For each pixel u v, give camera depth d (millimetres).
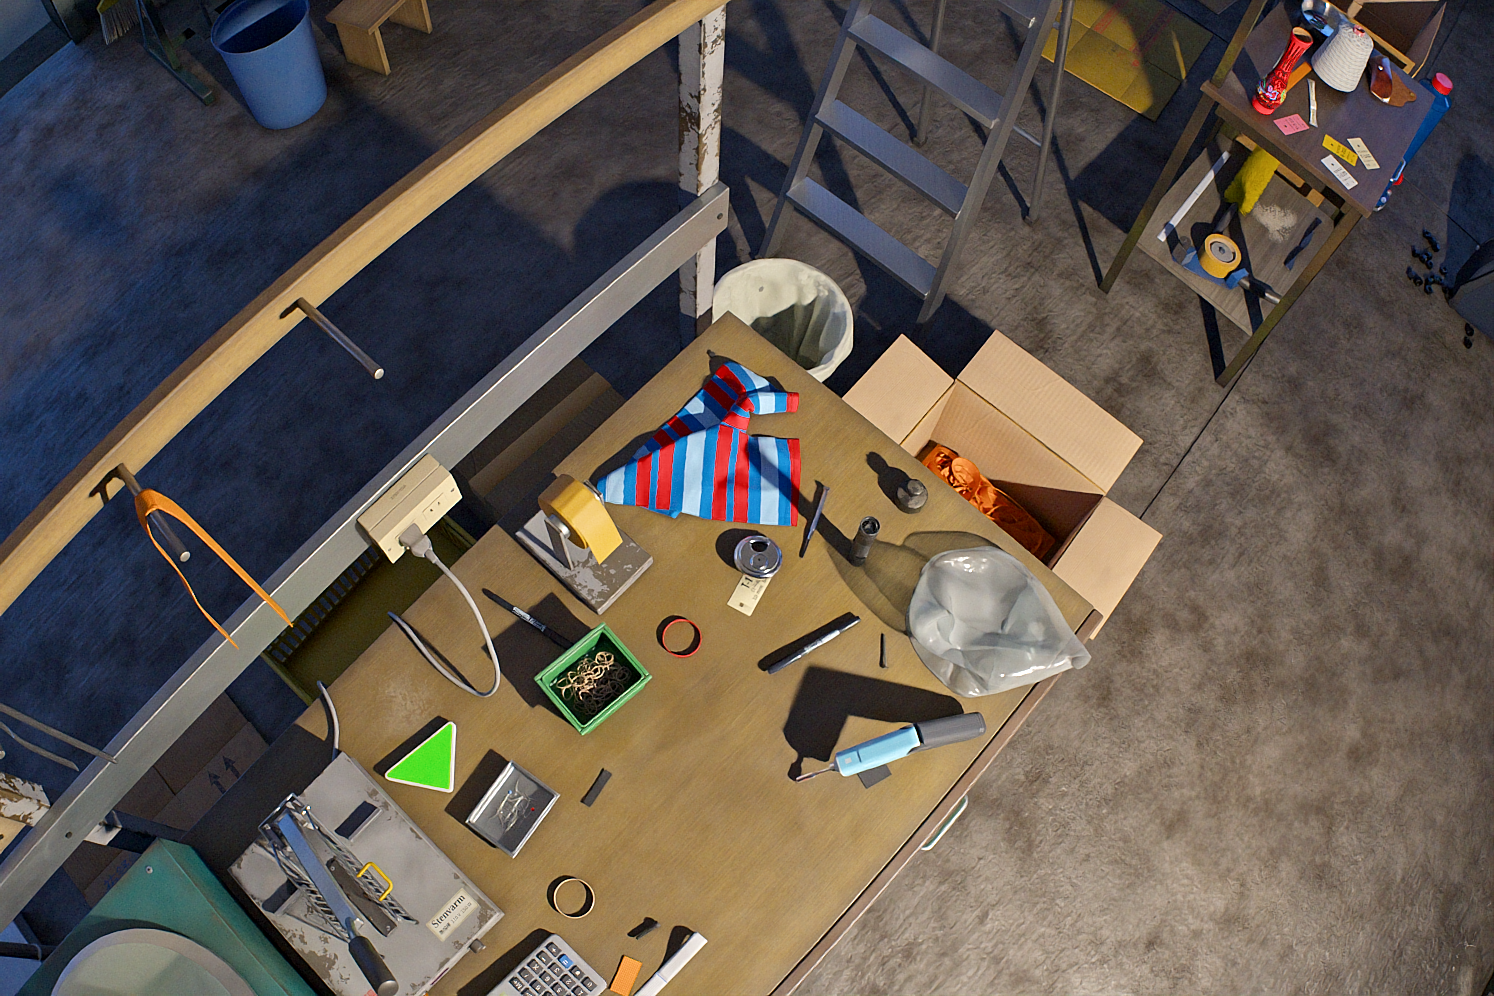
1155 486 2503
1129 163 2905
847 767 1369
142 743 1122
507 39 2981
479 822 1369
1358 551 2465
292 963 1269
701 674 1466
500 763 1405
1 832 991
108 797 1122
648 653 1474
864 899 1358
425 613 1479
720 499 1560
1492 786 2231
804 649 1473
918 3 3121
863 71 2979
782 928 1340
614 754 1418
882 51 2022
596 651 1467
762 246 2637
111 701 2175
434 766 1387
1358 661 2351
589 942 1320
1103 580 2068
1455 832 2185
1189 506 2487
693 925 1336
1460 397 2676
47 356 2513
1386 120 2001
